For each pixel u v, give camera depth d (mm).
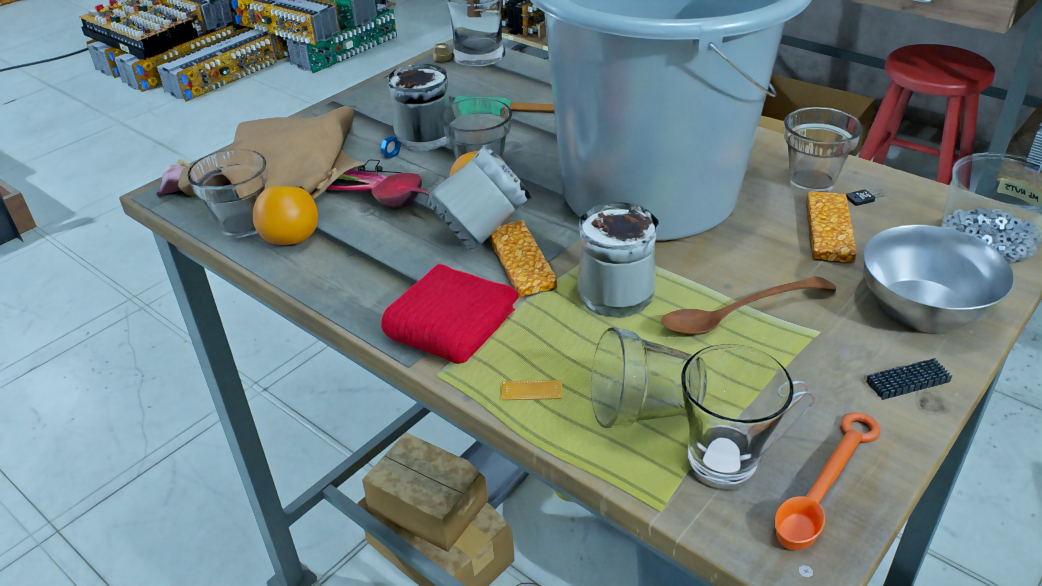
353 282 949
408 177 1056
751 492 713
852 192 1041
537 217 1033
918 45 2288
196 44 3387
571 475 735
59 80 3415
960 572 1593
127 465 1870
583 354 847
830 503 702
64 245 2527
